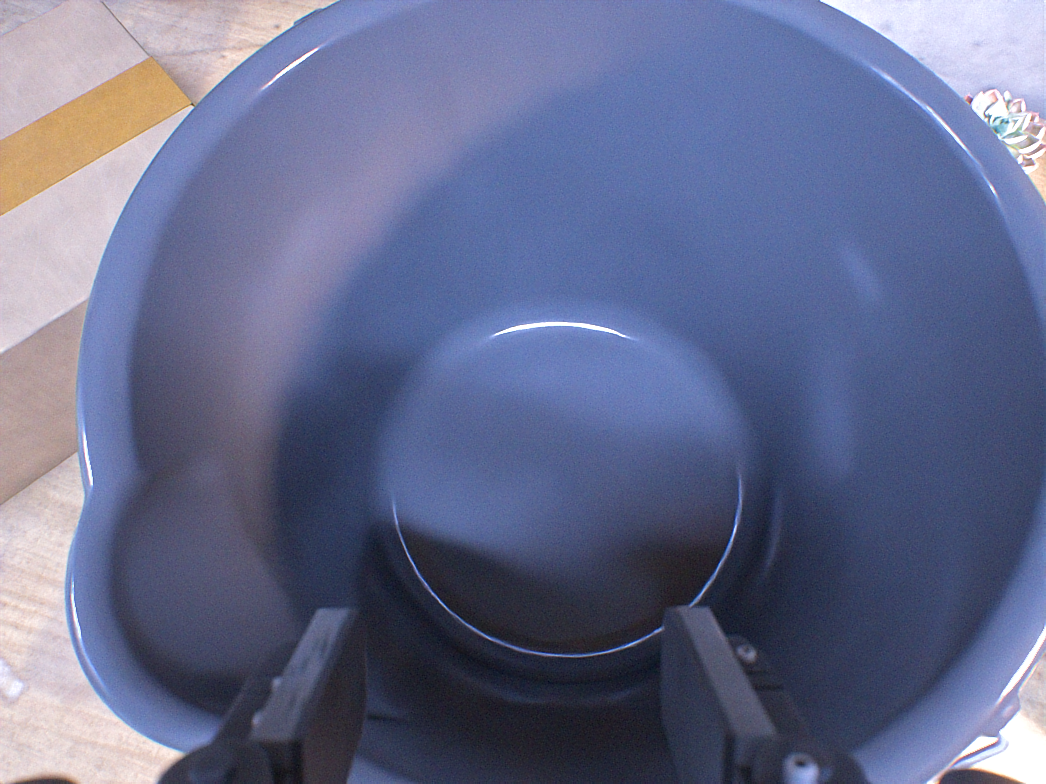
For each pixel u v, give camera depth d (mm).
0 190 411
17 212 406
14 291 388
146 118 432
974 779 80
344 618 121
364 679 129
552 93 368
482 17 329
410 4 313
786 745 88
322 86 315
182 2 628
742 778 90
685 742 112
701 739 103
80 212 408
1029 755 429
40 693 426
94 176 417
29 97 436
